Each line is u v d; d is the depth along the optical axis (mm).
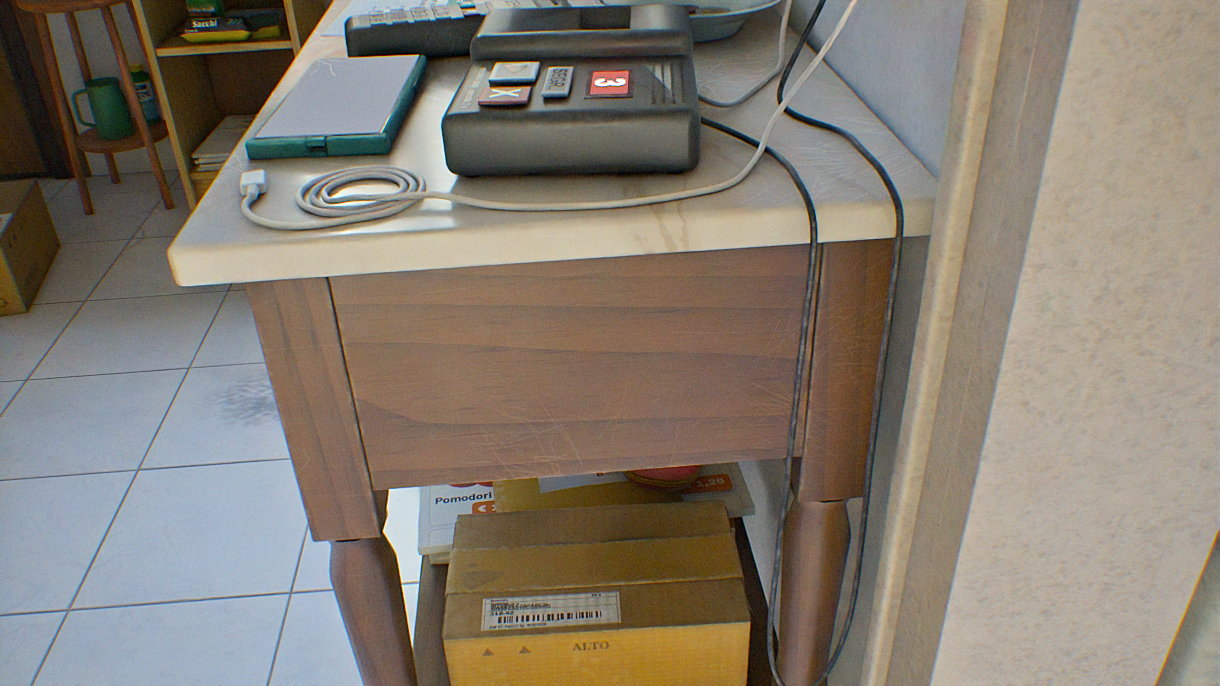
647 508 797
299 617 1304
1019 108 365
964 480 442
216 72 2559
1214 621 503
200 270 432
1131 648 501
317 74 601
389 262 438
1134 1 321
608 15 581
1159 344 398
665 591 720
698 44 670
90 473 1581
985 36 374
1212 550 497
